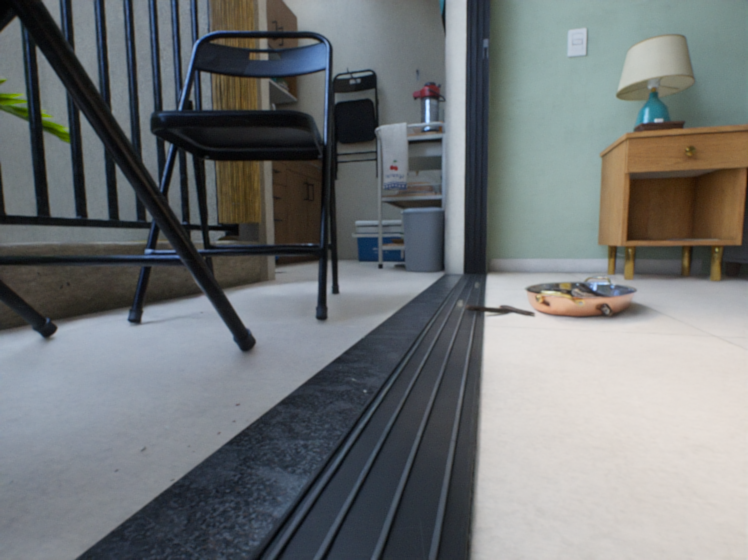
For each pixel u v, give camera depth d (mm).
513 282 1539
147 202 414
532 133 1947
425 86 2245
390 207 3452
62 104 1862
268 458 296
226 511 237
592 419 362
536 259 1990
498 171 2009
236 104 1439
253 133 983
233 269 1479
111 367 530
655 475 275
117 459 303
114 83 1765
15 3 290
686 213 1750
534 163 1958
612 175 1667
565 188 1931
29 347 637
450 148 1871
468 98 1811
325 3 3426
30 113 922
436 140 2344
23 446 323
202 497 251
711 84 1725
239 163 1462
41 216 940
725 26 1690
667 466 285
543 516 236
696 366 507
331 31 3437
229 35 1155
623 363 524
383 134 2184
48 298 854
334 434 332
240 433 335
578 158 1902
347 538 213
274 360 556
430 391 421
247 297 1198
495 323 786
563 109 1898
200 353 594
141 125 1747
